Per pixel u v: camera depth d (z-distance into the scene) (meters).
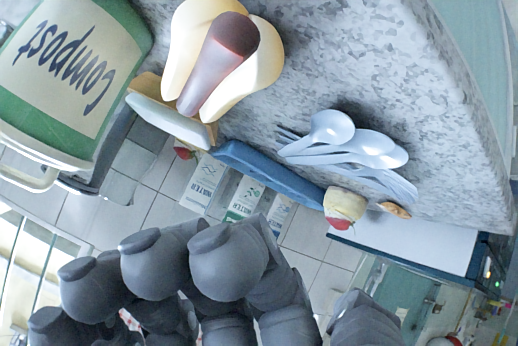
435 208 0.291
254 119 0.298
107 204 0.528
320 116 0.201
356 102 0.170
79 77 0.144
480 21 0.212
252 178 0.577
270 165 0.441
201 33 0.103
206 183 0.540
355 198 0.399
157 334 0.061
